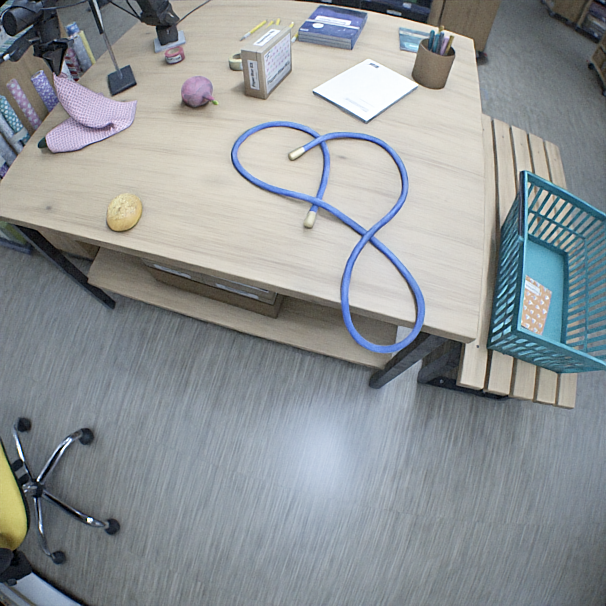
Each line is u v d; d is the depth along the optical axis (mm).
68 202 634
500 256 925
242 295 997
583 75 2168
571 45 2409
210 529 1077
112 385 1241
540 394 808
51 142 663
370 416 1227
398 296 571
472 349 850
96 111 680
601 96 2072
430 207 631
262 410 1230
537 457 1159
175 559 1027
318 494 1133
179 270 971
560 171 1079
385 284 577
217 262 587
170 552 1036
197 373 1269
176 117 710
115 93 749
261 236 604
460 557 1036
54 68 528
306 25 803
